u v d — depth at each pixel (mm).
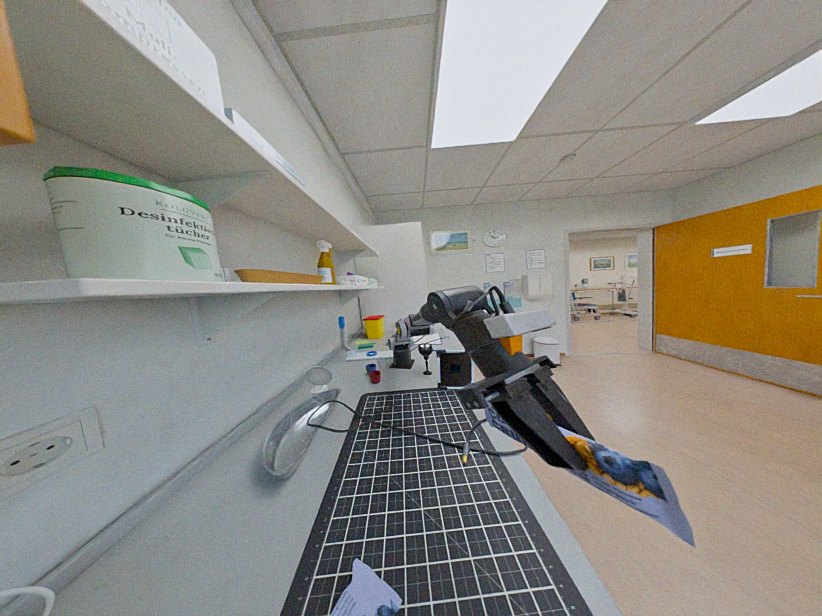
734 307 1665
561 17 655
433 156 1361
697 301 1881
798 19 717
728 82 943
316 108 956
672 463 937
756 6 675
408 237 1312
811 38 779
